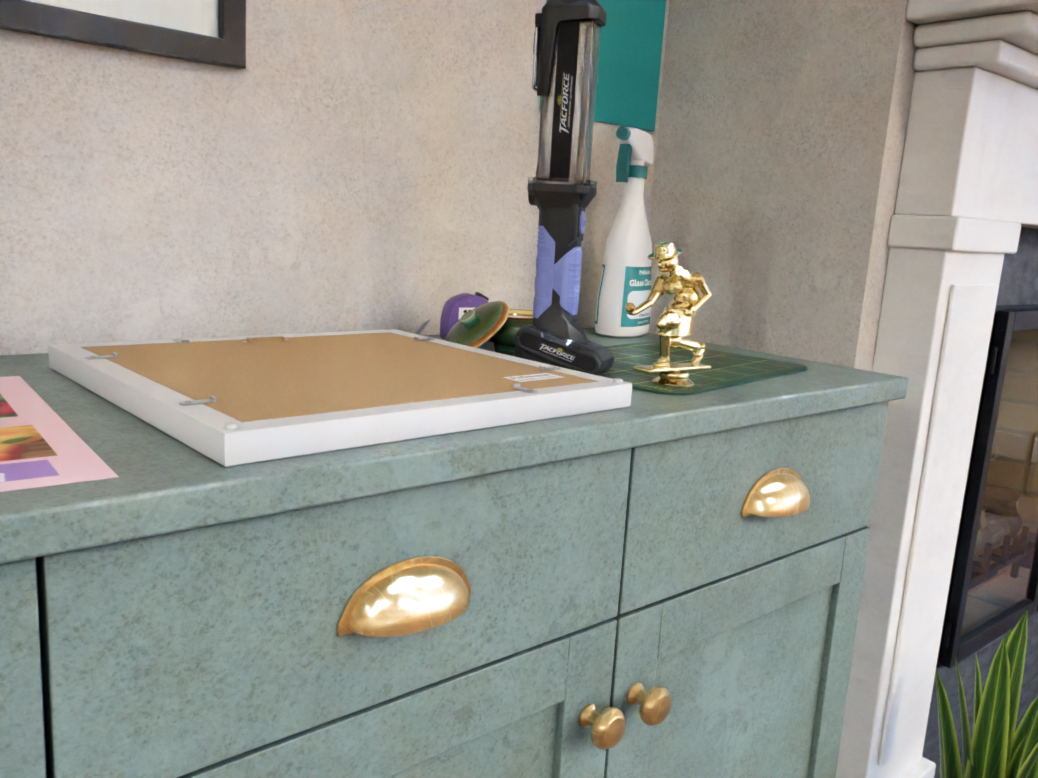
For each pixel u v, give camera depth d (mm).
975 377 1161
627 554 719
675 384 804
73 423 562
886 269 1108
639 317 1166
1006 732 1058
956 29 1001
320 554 525
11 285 792
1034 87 1123
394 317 1064
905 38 1032
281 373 665
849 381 916
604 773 760
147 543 455
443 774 639
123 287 854
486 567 617
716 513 793
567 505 660
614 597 718
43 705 455
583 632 702
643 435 684
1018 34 959
